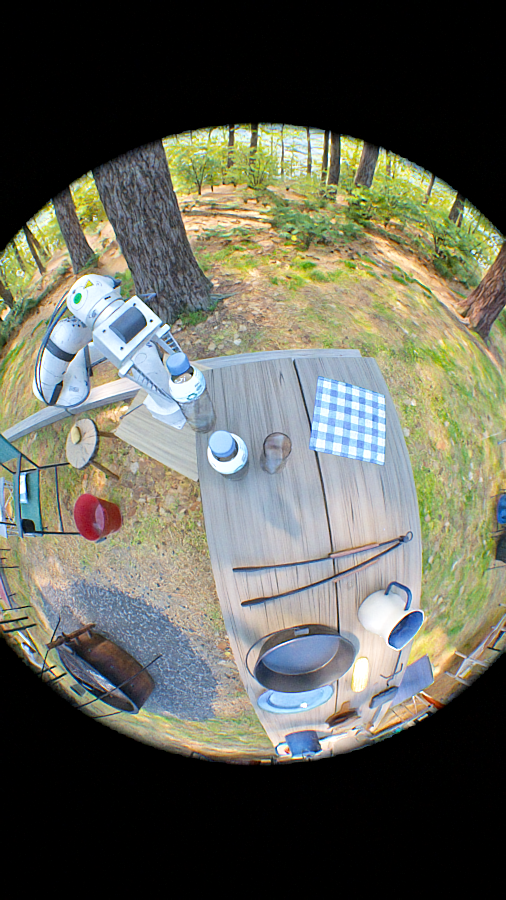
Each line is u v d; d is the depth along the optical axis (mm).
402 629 268
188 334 1564
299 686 246
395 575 407
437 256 2261
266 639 368
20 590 763
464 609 839
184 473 649
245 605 375
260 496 471
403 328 1658
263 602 379
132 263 974
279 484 478
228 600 402
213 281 1795
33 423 1259
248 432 511
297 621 384
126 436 681
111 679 426
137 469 1263
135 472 1256
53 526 1104
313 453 498
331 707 241
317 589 409
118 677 495
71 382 337
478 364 1639
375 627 292
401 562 417
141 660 818
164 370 504
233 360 1377
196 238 2133
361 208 2555
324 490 478
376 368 570
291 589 410
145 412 706
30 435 1327
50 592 894
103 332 237
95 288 200
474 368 1607
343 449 499
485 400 1478
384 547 432
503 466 1248
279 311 1636
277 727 198
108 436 1146
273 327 1575
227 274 1837
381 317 1682
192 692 734
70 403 352
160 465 1269
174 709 584
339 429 513
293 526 453
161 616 986
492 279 785
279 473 485
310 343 1533
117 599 991
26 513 767
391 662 302
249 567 419
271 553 436
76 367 357
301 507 464
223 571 423
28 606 681
